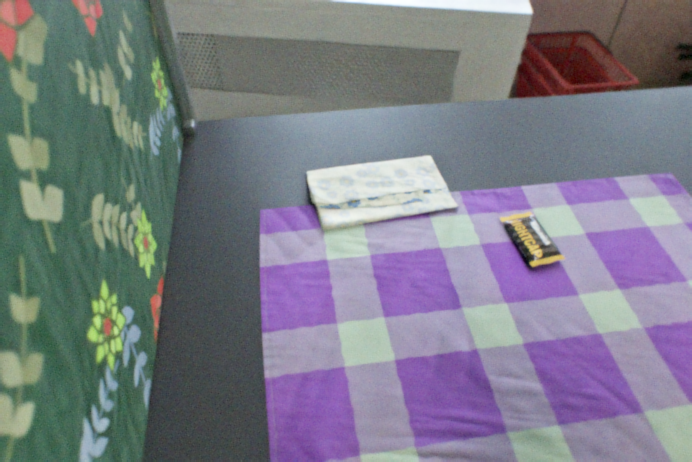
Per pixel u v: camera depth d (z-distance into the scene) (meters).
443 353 0.521
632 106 0.846
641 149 0.764
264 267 0.597
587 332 0.539
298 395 0.487
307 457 0.447
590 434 0.464
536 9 2.110
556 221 0.655
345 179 0.691
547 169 0.728
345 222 0.641
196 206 0.667
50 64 0.341
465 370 0.508
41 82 0.326
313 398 0.485
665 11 2.200
